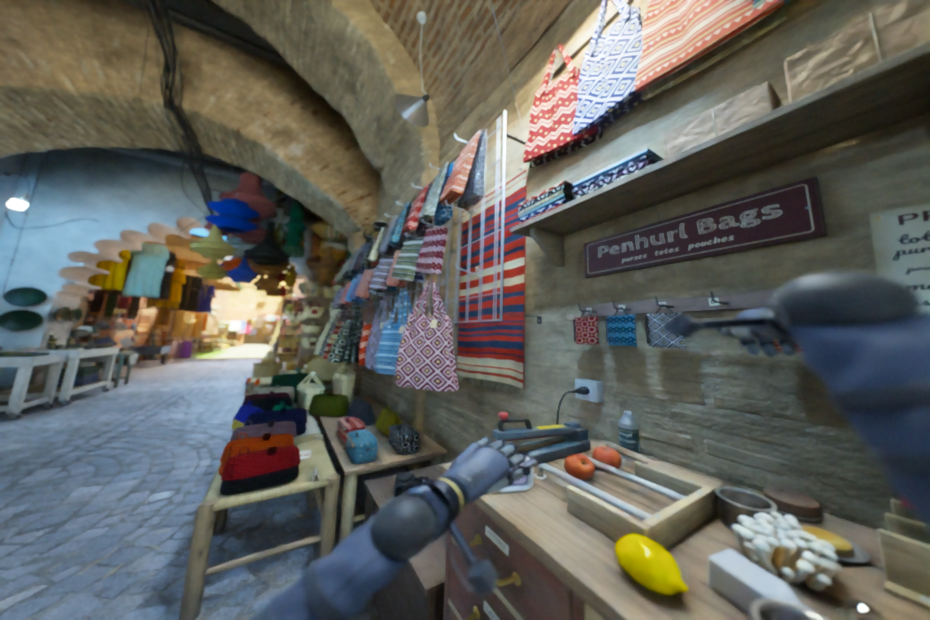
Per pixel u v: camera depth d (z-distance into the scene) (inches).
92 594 41.06
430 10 80.13
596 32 42.50
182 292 279.32
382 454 57.05
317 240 221.18
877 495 20.40
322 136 148.75
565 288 45.64
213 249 152.98
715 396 28.53
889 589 14.98
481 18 70.88
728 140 23.70
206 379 224.04
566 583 16.08
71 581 43.06
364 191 156.54
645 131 37.78
